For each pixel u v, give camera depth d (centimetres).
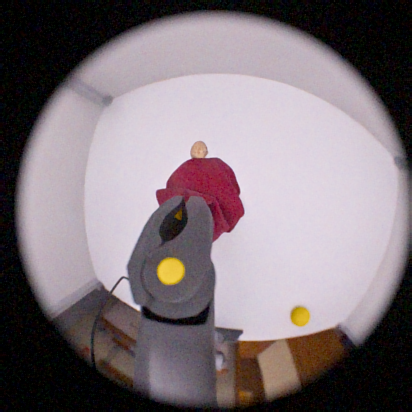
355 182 19.1
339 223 21.6
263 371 93.3
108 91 20.6
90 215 32.9
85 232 34.9
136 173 27.3
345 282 22.5
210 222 9.9
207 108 22.9
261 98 20.6
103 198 30.4
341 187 20.4
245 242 25.7
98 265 36.5
